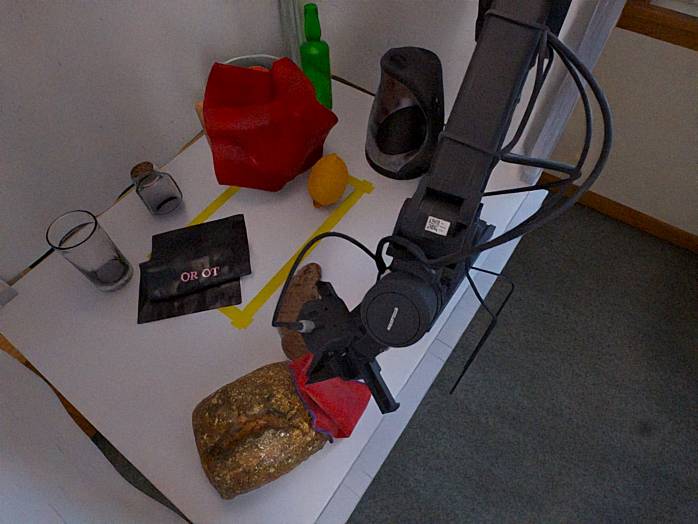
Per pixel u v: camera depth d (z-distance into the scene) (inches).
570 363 59.91
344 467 22.71
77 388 25.22
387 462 53.48
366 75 38.77
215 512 21.66
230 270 28.54
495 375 59.20
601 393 57.57
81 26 25.11
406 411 24.34
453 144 15.87
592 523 49.46
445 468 52.99
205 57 33.81
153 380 25.42
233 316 27.60
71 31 24.84
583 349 60.98
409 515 50.32
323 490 22.13
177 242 30.66
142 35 28.71
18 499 11.11
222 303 28.03
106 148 30.73
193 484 22.37
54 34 24.32
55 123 26.60
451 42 31.47
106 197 32.19
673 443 53.95
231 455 20.22
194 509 21.74
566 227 72.73
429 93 26.89
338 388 23.81
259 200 32.89
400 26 33.58
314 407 21.69
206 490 22.21
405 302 14.46
